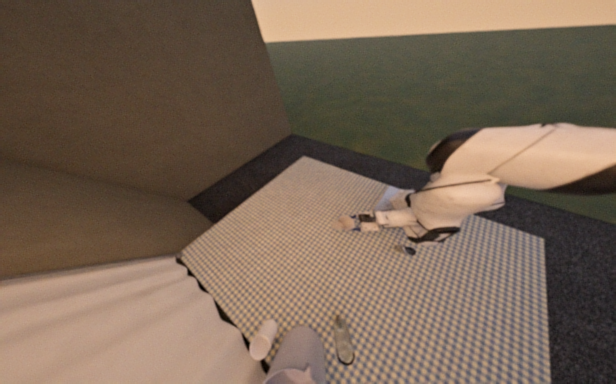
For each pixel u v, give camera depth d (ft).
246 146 6.182
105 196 2.945
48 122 2.488
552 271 3.301
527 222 4.017
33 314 0.977
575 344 2.623
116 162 3.442
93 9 2.197
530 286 1.649
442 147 0.739
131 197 3.499
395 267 1.887
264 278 1.945
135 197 3.611
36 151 2.572
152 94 3.197
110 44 2.471
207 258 2.183
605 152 0.422
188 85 3.555
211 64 3.636
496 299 1.607
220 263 2.120
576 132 0.468
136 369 1.003
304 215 2.493
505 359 1.346
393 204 2.388
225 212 5.167
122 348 1.034
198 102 3.925
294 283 1.878
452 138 0.706
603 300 2.939
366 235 2.181
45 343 0.893
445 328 1.504
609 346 2.575
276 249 2.173
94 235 1.943
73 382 0.817
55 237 1.642
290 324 1.633
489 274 1.752
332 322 1.612
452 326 1.509
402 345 1.458
